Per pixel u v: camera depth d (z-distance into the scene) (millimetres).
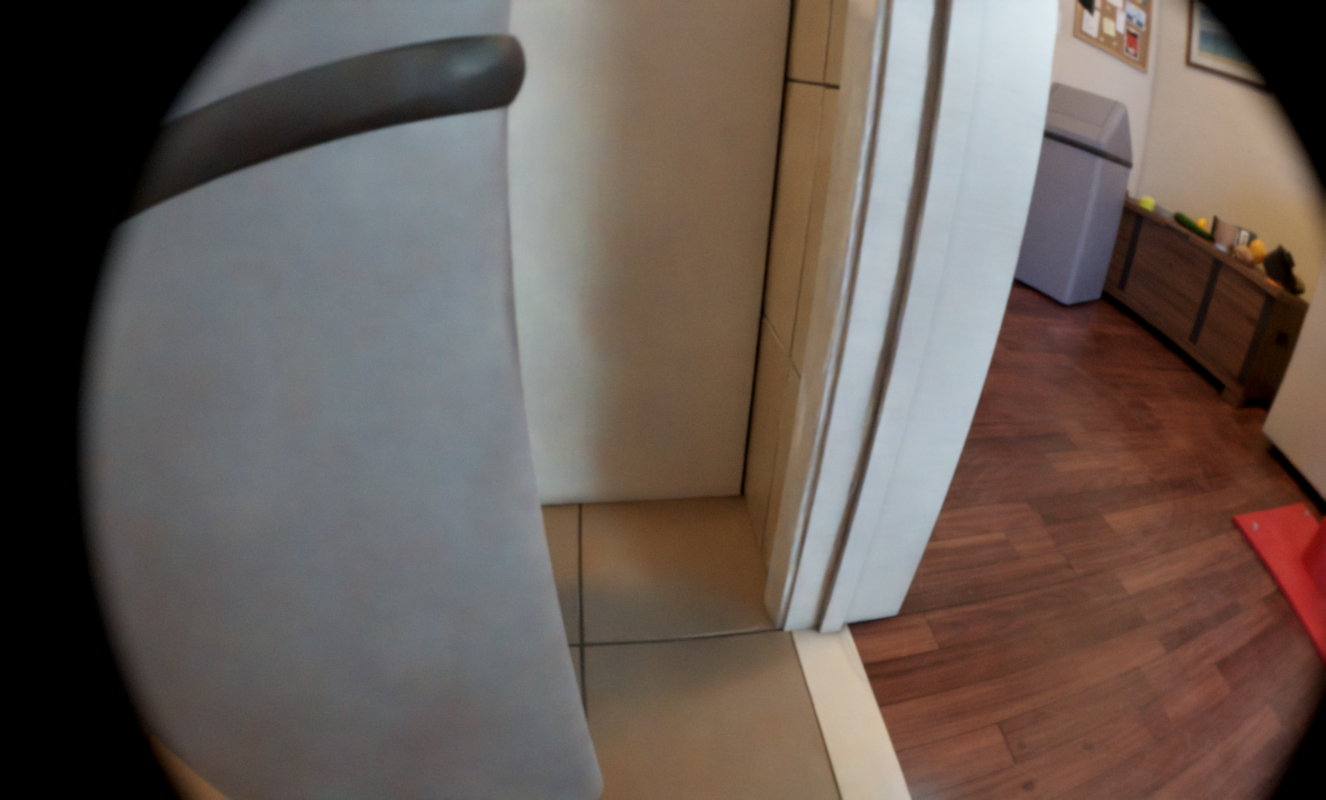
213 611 206
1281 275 1229
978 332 512
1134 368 1531
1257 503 1002
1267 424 1201
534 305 696
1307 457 1033
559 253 663
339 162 152
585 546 821
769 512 777
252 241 147
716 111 594
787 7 526
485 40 153
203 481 177
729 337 772
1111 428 1209
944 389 544
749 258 711
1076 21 1604
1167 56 1620
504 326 228
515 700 355
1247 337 1329
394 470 229
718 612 747
